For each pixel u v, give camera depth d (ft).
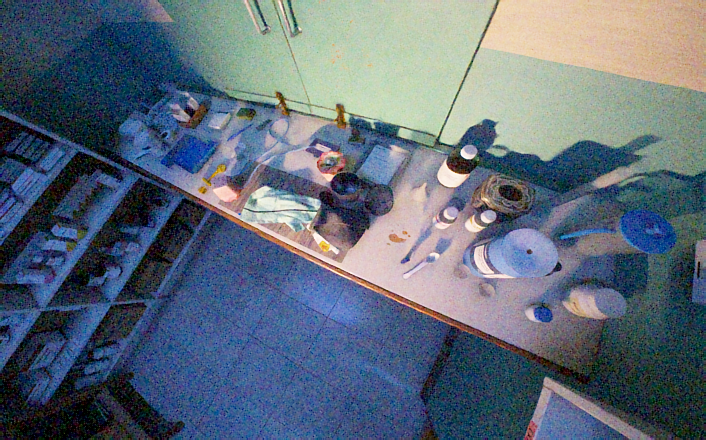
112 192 3.482
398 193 2.233
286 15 1.447
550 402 1.045
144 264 4.739
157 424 4.320
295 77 2.209
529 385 1.869
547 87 1.299
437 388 3.361
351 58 1.700
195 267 5.556
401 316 4.367
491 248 1.426
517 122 1.649
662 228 1.148
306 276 5.001
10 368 3.398
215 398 4.348
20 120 2.090
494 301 1.738
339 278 4.864
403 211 2.160
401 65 1.566
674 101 1.014
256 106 3.062
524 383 1.932
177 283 5.495
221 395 4.353
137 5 2.182
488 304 1.739
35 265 3.113
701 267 1.065
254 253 5.410
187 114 3.188
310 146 2.545
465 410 2.478
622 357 1.300
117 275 4.035
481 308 1.739
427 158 2.313
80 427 3.745
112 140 3.495
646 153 1.328
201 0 1.695
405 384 3.903
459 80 1.464
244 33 1.884
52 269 3.144
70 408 4.281
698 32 0.771
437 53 1.356
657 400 1.036
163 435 3.796
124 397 4.647
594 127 1.366
